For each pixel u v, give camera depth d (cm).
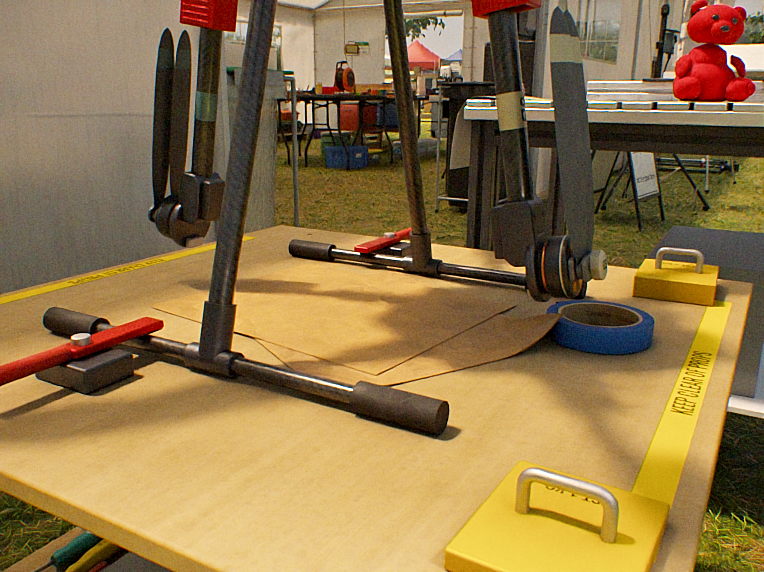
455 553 35.3
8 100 145.7
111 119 168.5
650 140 110.5
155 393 56.9
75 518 41.9
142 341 64.1
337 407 54.6
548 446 48.8
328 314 76.9
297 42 1169.6
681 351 67.3
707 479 44.8
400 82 81.8
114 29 165.6
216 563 36.4
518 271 97.5
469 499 42.3
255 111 59.3
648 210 463.2
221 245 59.4
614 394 57.5
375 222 414.6
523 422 52.4
